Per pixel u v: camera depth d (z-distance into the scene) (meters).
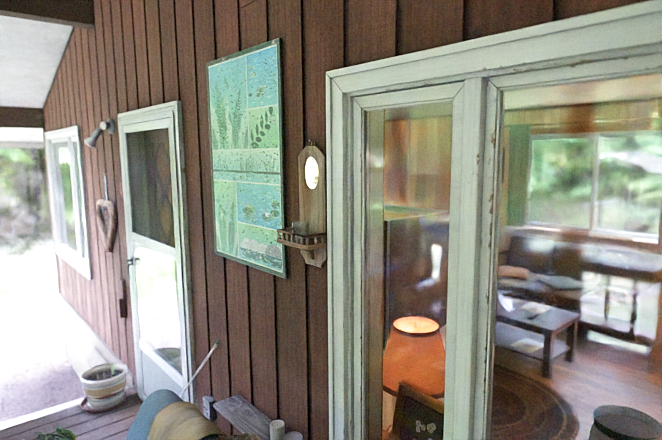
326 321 1.679
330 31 1.510
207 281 2.457
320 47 1.556
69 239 5.259
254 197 1.949
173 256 2.687
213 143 2.187
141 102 2.928
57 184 5.481
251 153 1.932
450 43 1.171
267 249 1.912
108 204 3.604
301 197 1.688
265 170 1.862
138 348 3.395
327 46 1.528
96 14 3.485
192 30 2.276
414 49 1.258
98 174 3.896
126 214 3.288
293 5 1.645
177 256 2.637
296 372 1.865
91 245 4.334
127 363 3.783
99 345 4.383
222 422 2.464
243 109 1.946
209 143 2.257
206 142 2.280
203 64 2.222
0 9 3.164
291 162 1.748
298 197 1.736
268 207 1.873
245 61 1.895
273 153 1.806
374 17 1.358
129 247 3.311
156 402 1.842
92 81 3.751
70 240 5.222
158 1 2.578
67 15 3.423
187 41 2.331
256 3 1.823
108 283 3.994
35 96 5.170
